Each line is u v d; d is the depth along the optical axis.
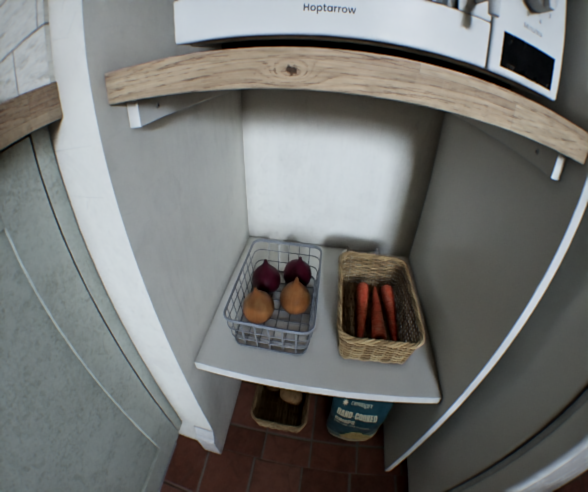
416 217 0.715
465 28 0.173
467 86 0.164
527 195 0.266
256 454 0.721
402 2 0.177
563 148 0.159
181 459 0.684
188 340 0.482
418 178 0.653
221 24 0.213
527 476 0.214
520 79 0.180
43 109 0.180
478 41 0.176
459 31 0.177
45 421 0.230
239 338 0.525
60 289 0.270
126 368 0.417
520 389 0.291
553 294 0.255
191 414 0.592
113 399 0.377
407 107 0.562
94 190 0.260
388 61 0.170
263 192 0.761
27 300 0.221
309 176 0.711
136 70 0.199
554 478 0.216
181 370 0.456
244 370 0.500
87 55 0.175
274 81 0.194
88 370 0.325
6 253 0.188
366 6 0.186
